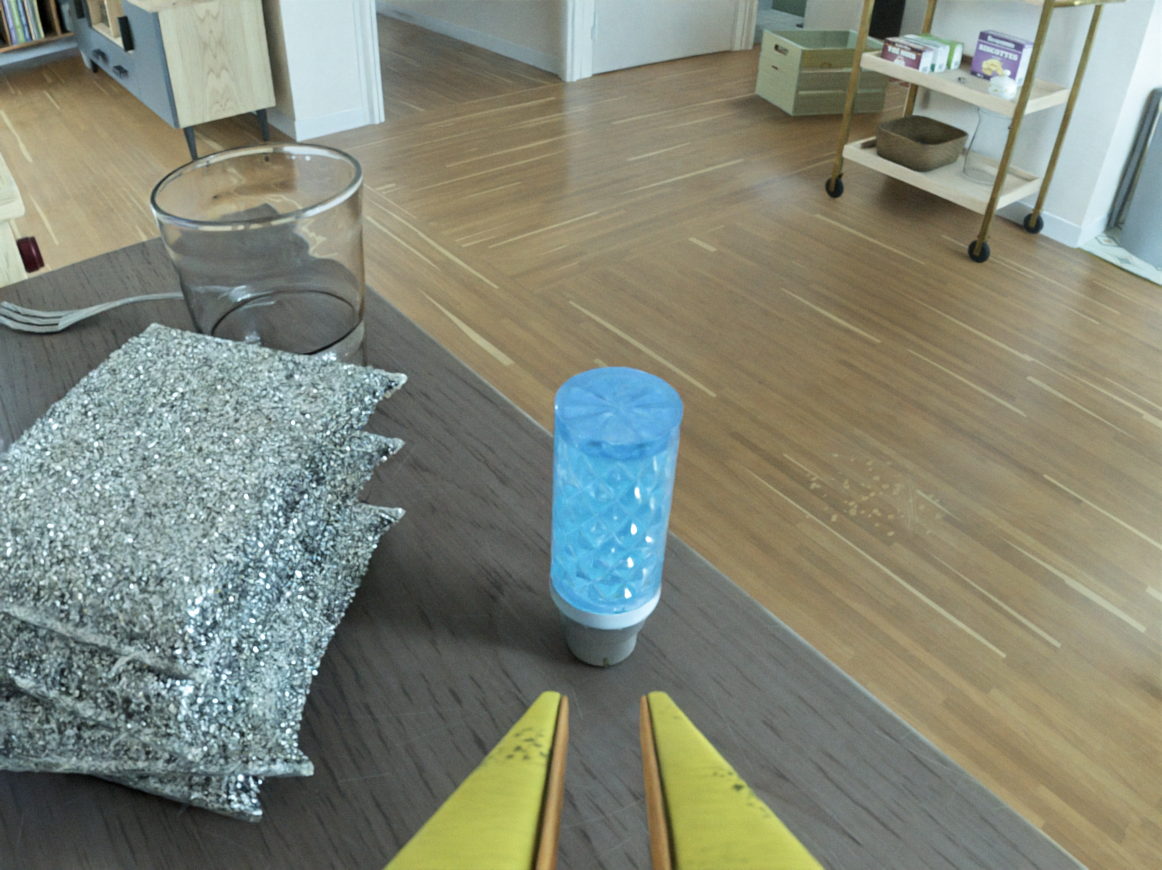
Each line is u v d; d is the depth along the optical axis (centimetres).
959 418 178.8
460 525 30.6
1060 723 119.4
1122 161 246.3
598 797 22.6
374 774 22.9
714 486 159.6
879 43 337.8
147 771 19.7
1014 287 228.0
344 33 288.6
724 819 10.5
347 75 298.1
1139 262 247.3
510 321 203.2
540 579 28.8
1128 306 223.6
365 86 304.4
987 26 245.4
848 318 210.0
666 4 375.4
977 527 152.6
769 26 470.7
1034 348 202.9
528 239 237.9
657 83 364.7
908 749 23.9
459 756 23.5
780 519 153.1
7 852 20.1
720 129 318.7
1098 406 184.5
